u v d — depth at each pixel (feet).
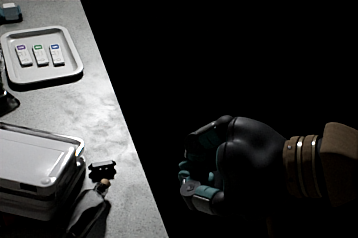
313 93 7.741
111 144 2.323
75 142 2.166
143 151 6.389
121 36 5.565
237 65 6.564
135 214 2.006
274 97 7.572
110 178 2.151
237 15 5.952
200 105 7.238
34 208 1.880
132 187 2.120
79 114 2.479
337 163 1.229
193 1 5.576
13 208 1.873
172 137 6.650
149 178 6.019
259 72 6.817
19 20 3.177
